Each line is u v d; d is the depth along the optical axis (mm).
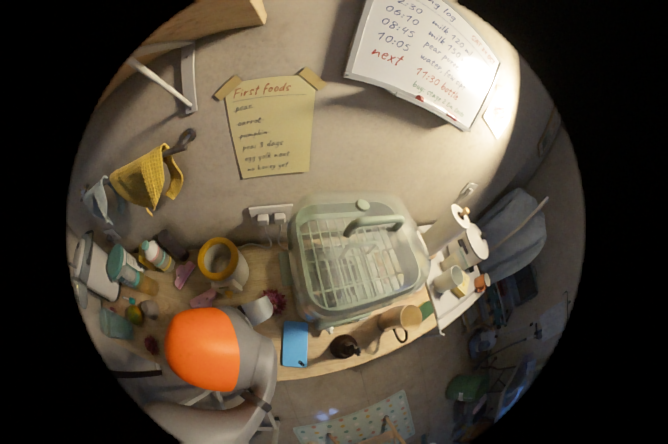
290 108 232
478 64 108
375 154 361
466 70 139
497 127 272
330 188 432
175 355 84
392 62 164
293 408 702
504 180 596
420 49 130
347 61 164
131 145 133
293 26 102
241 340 156
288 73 176
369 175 418
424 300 543
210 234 466
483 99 193
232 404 588
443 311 522
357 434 545
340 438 512
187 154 232
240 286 427
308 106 237
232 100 186
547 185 444
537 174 563
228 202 380
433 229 590
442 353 1074
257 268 512
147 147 165
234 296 444
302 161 337
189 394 476
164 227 365
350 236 248
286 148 302
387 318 420
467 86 176
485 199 750
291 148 305
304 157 330
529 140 282
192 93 139
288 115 243
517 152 376
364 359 402
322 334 435
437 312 518
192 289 412
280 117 242
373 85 214
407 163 402
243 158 292
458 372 904
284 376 337
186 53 70
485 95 179
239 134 245
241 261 417
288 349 384
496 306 860
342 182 422
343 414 706
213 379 98
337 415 697
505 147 354
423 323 488
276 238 580
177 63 77
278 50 136
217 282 356
